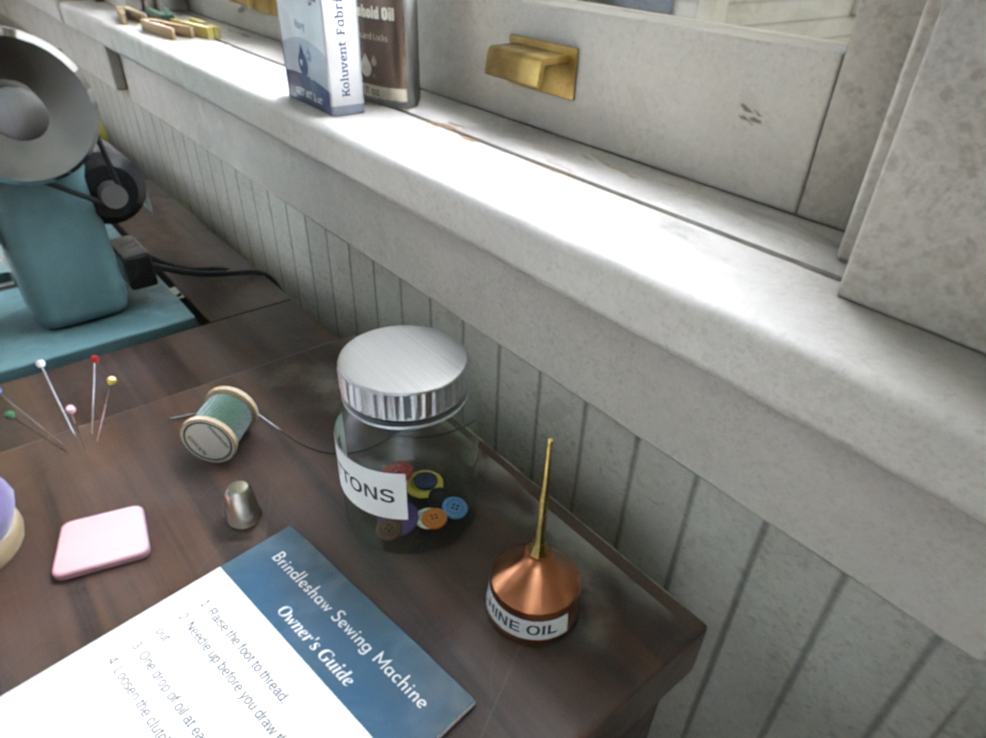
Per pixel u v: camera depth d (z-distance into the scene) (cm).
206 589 32.1
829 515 28.5
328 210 56.0
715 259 27.1
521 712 28.1
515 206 31.2
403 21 42.5
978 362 21.3
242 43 63.9
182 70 57.2
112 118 110.8
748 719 40.0
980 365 21.2
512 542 35.7
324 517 36.7
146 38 64.1
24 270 50.2
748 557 35.3
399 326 33.7
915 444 19.7
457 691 28.3
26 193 47.8
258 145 62.6
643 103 36.0
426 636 30.9
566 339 37.9
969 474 18.8
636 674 29.7
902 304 23.0
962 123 19.9
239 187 75.6
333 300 66.3
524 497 38.5
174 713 27.1
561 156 37.9
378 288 57.7
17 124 42.4
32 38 42.0
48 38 119.4
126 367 50.8
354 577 33.5
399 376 30.1
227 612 31.1
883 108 27.2
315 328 56.5
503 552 32.3
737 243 28.5
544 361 40.3
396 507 32.2
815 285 25.5
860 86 27.6
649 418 35.0
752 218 30.9
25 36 41.7
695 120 34.0
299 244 67.9
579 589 30.7
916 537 25.8
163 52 59.8
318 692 28.1
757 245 28.5
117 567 33.4
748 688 39.0
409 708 27.7
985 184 20.0
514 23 41.1
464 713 27.8
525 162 36.7
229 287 61.9
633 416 35.9
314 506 37.3
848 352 21.5
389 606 32.1
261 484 38.6
